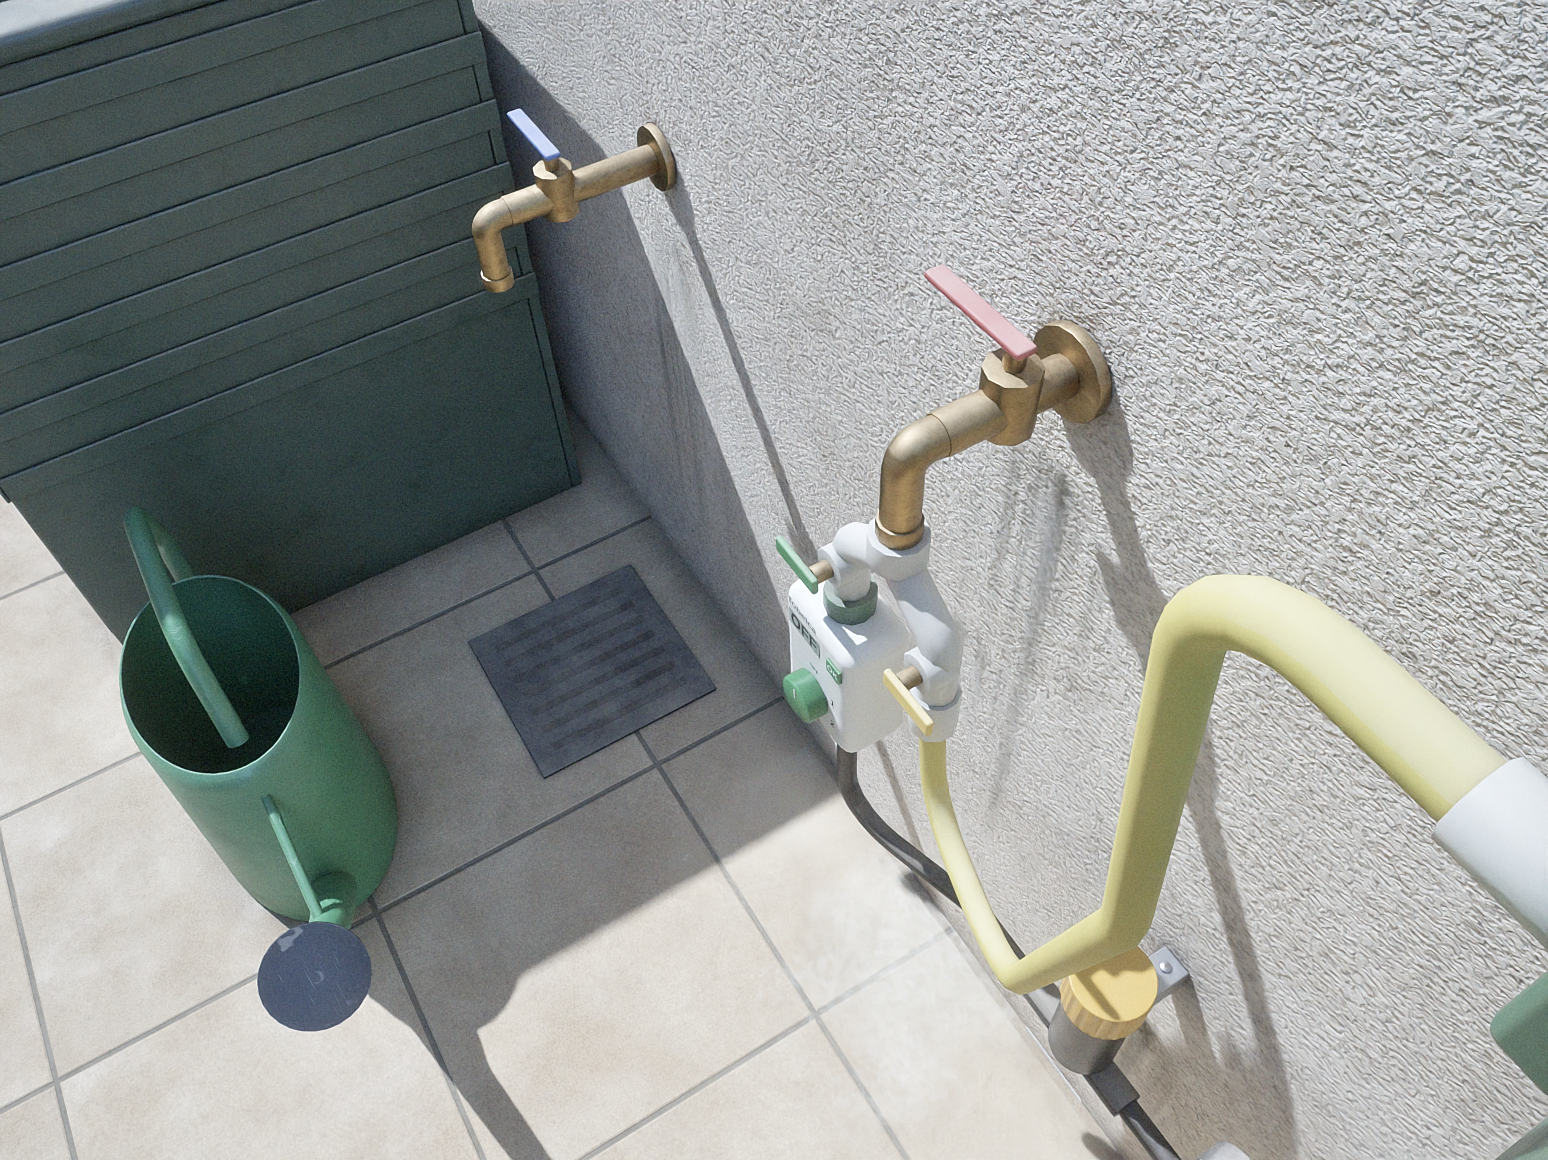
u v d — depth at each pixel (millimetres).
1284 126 467
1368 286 465
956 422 614
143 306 1158
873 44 686
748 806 1345
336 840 1204
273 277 1214
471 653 1482
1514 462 442
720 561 1414
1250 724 654
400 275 1285
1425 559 499
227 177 1123
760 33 793
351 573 1535
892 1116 1140
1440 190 421
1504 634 480
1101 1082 841
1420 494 487
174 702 1281
